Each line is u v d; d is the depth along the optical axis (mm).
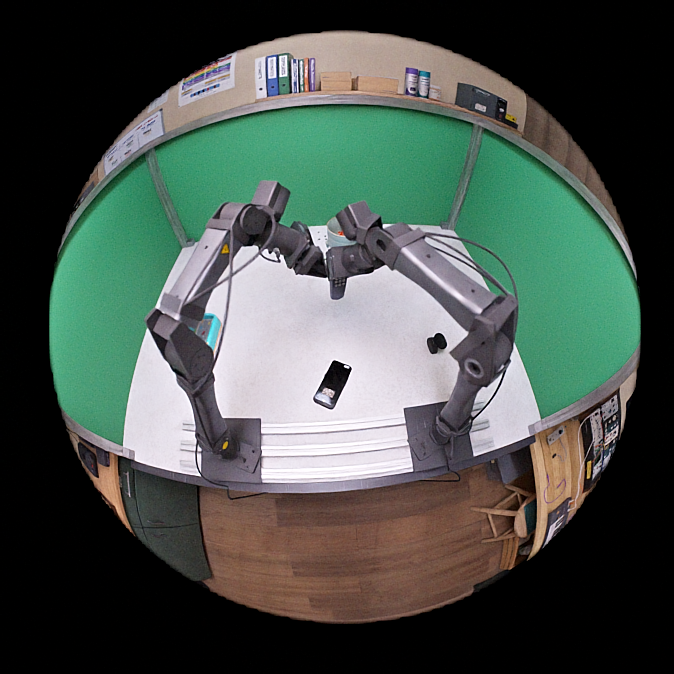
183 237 1089
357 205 438
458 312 329
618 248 279
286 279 994
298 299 934
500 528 1016
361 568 957
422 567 933
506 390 728
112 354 612
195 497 1060
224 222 337
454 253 1120
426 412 663
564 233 507
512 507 1094
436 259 361
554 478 611
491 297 311
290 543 1048
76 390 381
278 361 789
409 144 862
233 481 539
